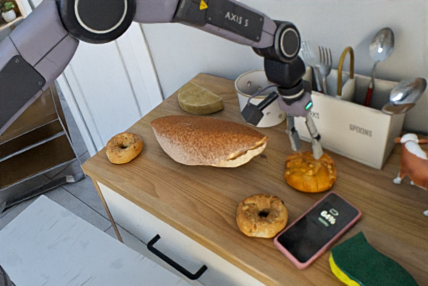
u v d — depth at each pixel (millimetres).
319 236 499
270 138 709
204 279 723
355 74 569
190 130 682
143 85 1303
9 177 2187
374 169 541
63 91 1852
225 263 610
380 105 553
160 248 820
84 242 803
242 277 586
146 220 788
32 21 374
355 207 501
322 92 656
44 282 762
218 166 701
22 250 855
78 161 2116
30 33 367
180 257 758
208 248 612
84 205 2026
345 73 583
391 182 508
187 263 746
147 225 801
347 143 570
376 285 390
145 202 722
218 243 588
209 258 650
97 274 728
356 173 554
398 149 545
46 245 839
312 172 566
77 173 2254
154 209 702
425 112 534
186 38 977
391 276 389
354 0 526
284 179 621
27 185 2356
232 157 626
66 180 2194
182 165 756
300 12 633
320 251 481
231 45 859
